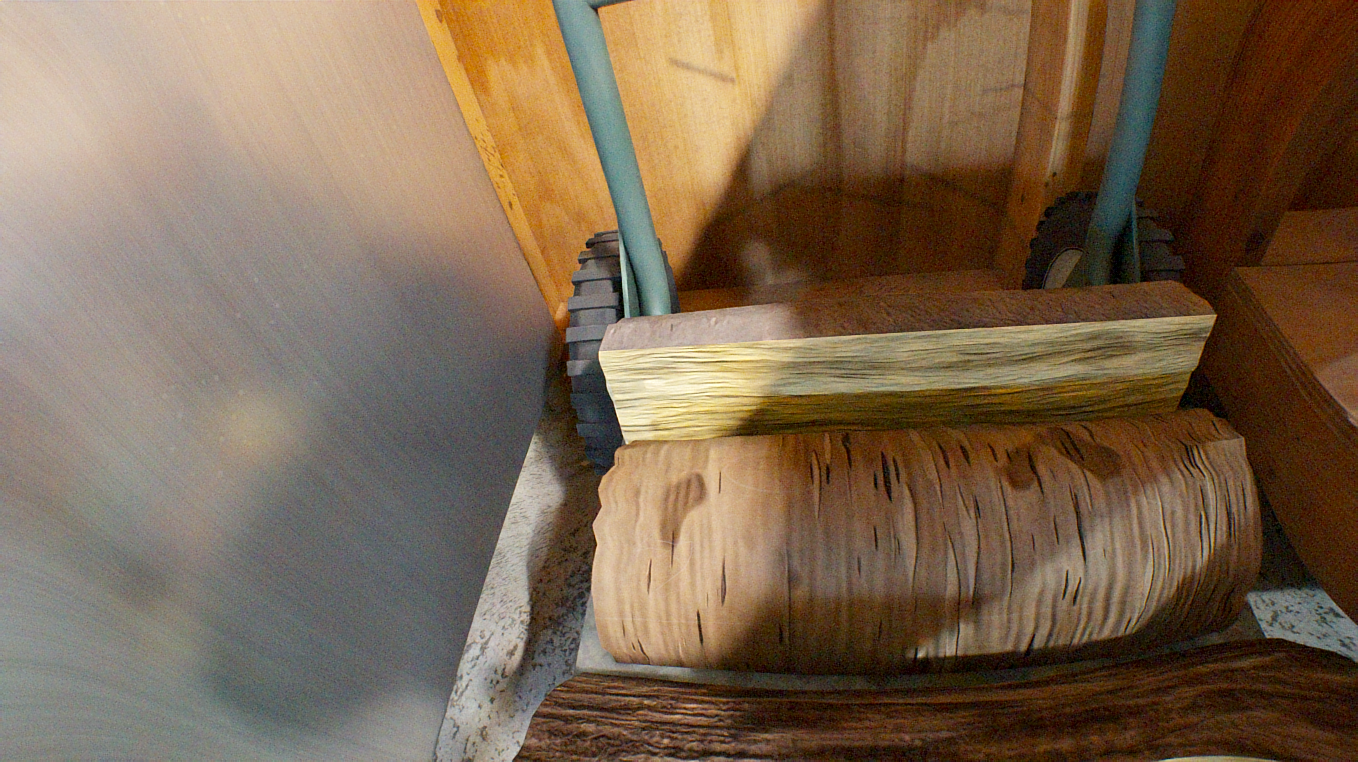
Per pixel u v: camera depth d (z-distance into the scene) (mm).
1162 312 229
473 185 466
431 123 406
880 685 225
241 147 241
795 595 219
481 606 520
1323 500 262
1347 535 248
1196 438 203
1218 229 374
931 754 152
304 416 282
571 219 686
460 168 446
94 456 161
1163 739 126
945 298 279
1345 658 137
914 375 277
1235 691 131
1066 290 273
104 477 164
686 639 234
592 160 623
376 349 344
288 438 270
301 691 250
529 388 553
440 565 391
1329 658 137
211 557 214
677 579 231
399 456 359
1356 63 240
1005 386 272
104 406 168
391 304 360
